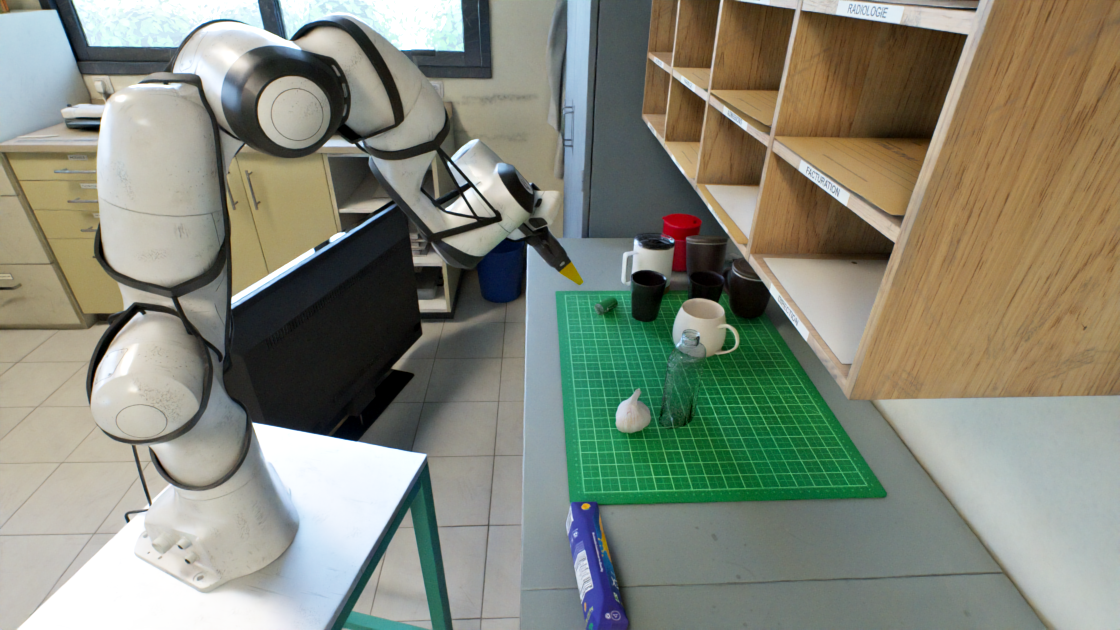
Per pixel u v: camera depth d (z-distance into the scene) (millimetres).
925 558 707
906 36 565
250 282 2592
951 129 353
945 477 810
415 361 2515
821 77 582
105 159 517
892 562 701
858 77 584
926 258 401
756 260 669
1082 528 604
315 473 941
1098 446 586
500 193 858
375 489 916
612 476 808
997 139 358
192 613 732
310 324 1759
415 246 2636
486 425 2172
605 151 1468
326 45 588
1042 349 450
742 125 705
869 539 729
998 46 328
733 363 1050
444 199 899
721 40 798
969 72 335
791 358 1068
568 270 1062
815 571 688
